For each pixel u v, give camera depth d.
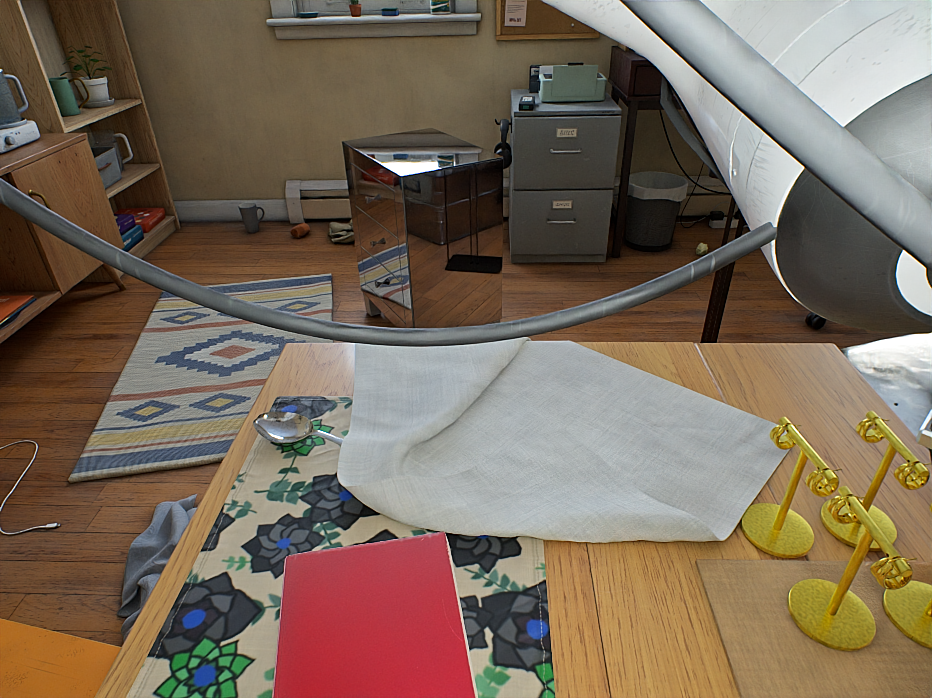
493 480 0.505
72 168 2.157
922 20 0.151
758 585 0.413
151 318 2.284
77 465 1.611
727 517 0.466
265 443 0.556
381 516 0.478
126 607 1.256
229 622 0.404
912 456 0.399
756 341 2.065
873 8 0.165
